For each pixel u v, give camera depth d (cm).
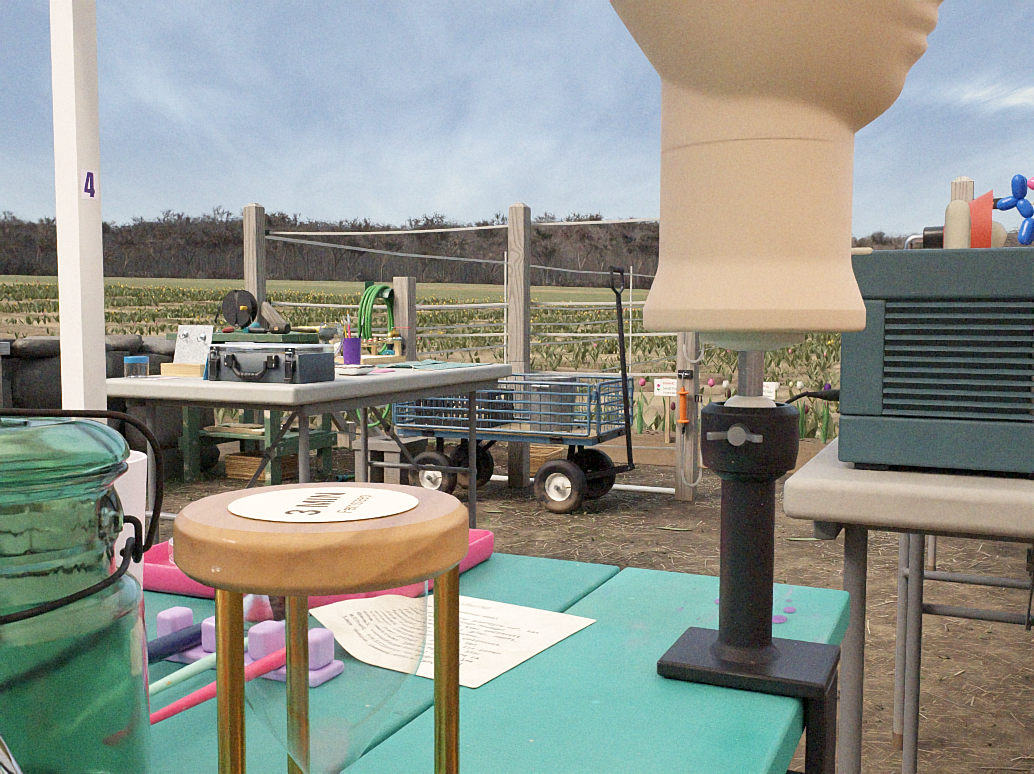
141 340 553.5
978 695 246.5
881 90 43.4
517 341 533.6
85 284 138.4
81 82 136.7
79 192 137.0
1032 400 105.1
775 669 46.5
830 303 43.3
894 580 352.8
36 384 488.2
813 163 43.2
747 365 47.4
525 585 64.1
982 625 302.0
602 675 48.2
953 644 284.5
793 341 45.9
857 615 115.3
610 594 62.1
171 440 570.6
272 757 39.2
